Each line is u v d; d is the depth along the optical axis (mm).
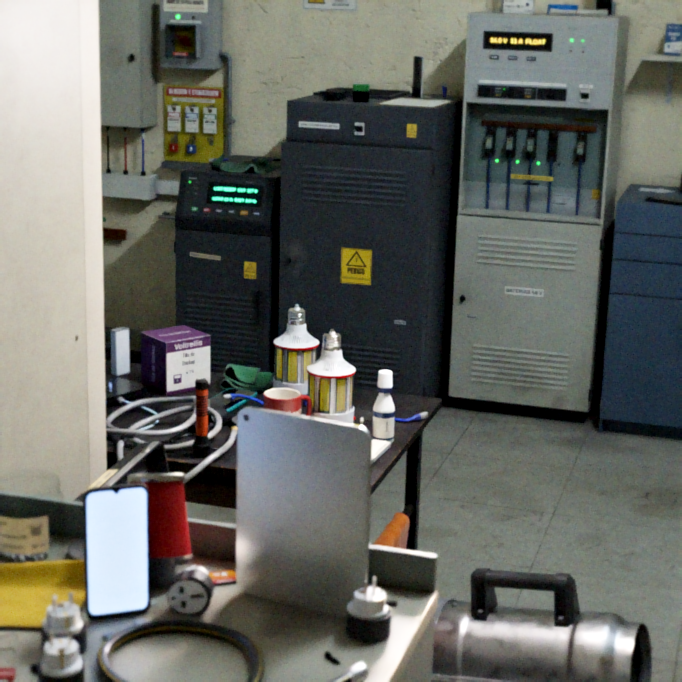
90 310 2382
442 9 5576
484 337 5376
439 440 5147
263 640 1613
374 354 5234
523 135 5246
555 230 5193
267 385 3179
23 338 2165
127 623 1646
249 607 1696
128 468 2327
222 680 1519
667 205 5006
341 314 5237
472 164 5332
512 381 5386
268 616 1674
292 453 1653
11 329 2127
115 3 5805
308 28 5759
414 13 5613
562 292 5242
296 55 5802
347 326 5241
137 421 2917
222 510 4420
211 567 1807
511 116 5242
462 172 5264
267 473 1675
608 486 4724
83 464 2412
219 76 5926
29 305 2173
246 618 1667
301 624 1656
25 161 2116
